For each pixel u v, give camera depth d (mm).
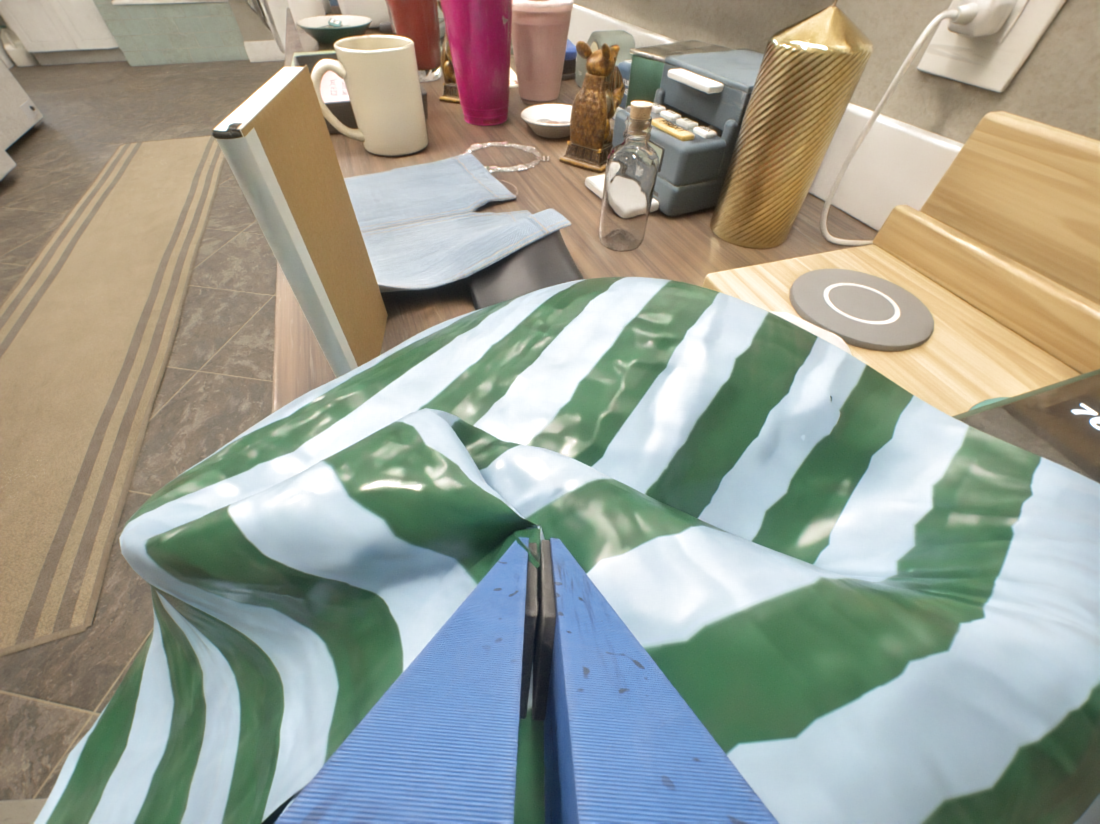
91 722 764
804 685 79
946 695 79
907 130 352
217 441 1165
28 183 2195
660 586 92
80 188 2166
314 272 187
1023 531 124
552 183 453
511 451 120
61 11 3518
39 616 872
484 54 505
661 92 419
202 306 1551
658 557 96
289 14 1109
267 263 1740
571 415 140
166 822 115
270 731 109
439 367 160
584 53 421
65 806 133
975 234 303
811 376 154
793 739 76
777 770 75
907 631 86
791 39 280
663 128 377
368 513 89
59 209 2017
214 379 1315
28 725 760
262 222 161
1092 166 245
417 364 164
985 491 140
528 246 307
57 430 1176
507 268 302
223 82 3460
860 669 80
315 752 93
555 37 565
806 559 139
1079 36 268
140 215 1981
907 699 78
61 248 1786
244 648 115
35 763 727
